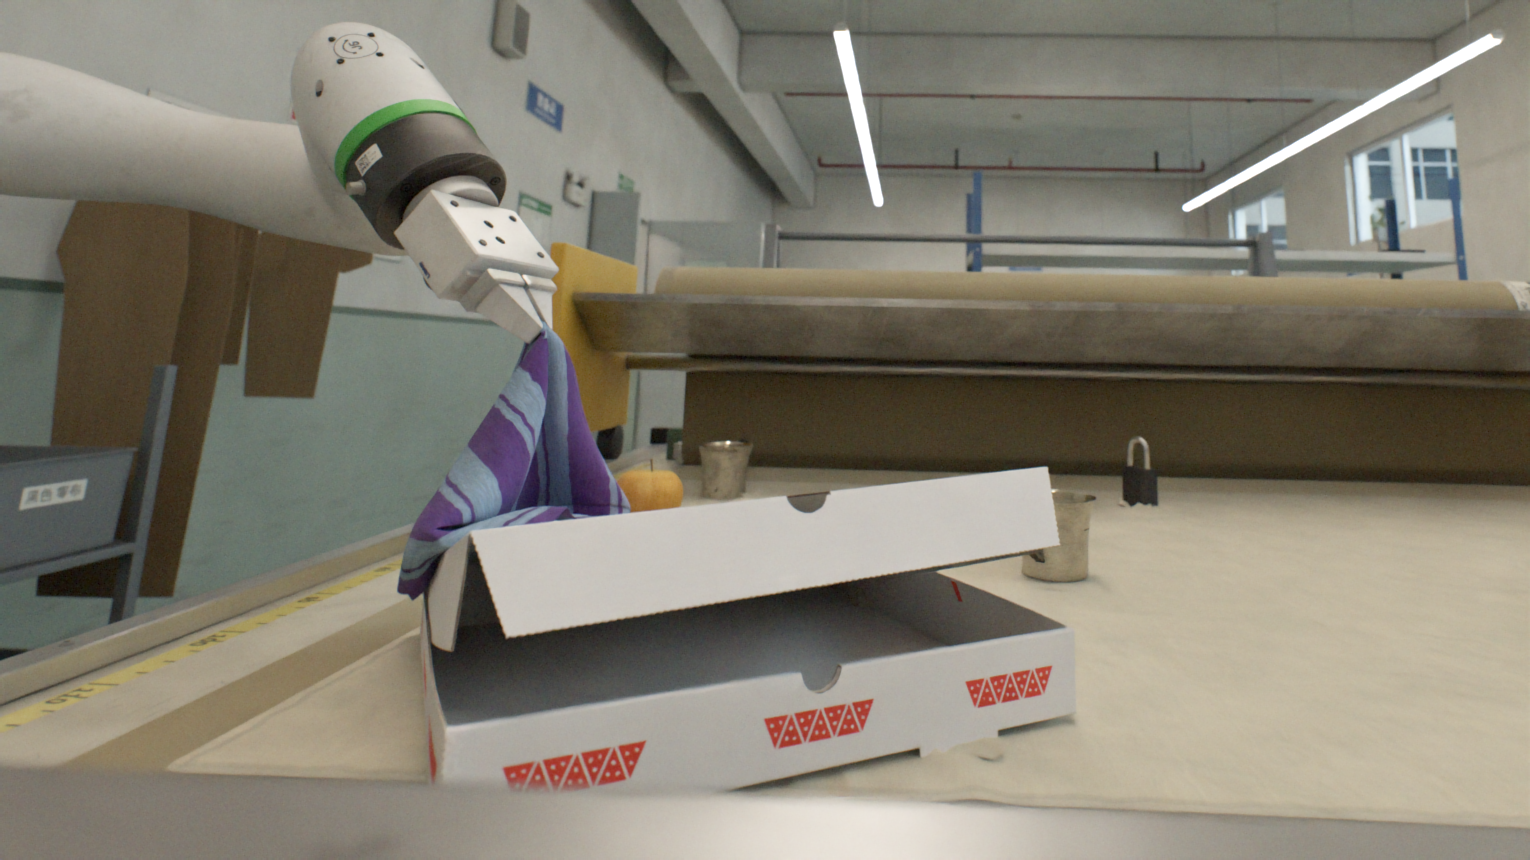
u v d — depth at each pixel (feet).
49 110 2.368
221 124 2.512
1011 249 11.223
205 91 8.628
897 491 1.544
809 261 42.636
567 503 2.025
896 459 4.988
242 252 8.094
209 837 0.306
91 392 6.760
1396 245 12.569
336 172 2.151
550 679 1.709
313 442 10.271
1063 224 42.560
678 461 5.152
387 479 11.737
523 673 1.740
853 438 5.008
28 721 1.525
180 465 7.018
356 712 1.568
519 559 1.220
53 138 2.361
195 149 2.446
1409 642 2.095
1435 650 2.041
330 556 2.519
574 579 1.233
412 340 12.280
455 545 1.417
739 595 1.312
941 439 4.990
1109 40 24.177
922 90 24.727
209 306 7.253
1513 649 2.063
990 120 33.097
